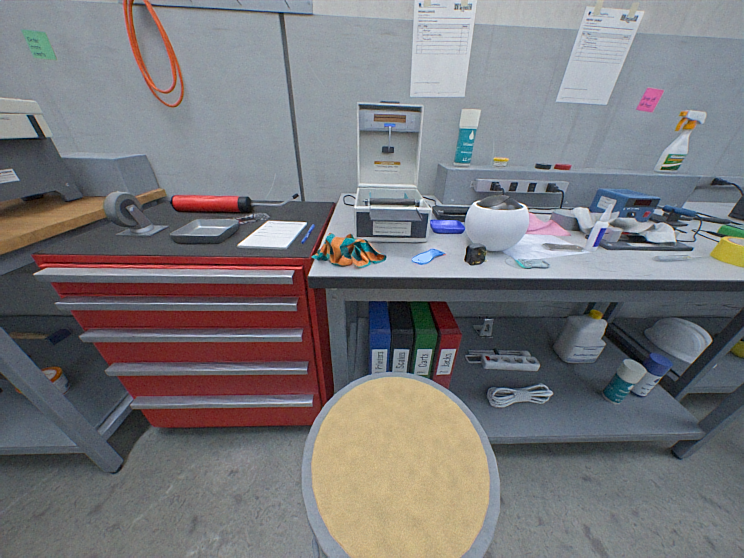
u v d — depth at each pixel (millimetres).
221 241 763
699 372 1120
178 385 923
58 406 791
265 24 904
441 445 490
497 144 1122
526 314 1610
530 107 1058
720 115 1097
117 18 883
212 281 677
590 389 1143
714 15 935
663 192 1082
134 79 967
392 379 613
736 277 602
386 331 898
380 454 473
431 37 937
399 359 948
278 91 1001
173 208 986
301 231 871
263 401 944
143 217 804
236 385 935
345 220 861
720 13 933
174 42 919
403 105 783
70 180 942
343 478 439
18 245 674
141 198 1037
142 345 823
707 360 1093
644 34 955
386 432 507
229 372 851
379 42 939
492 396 1027
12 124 745
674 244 706
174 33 907
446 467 458
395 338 896
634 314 1643
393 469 453
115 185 991
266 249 741
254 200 1183
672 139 1137
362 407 550
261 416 1033
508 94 1032
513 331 1453
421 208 672
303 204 1153
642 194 934
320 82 991
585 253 692
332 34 924
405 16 907
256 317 784
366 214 665
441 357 950
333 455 469
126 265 691
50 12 870
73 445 884
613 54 980
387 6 892
